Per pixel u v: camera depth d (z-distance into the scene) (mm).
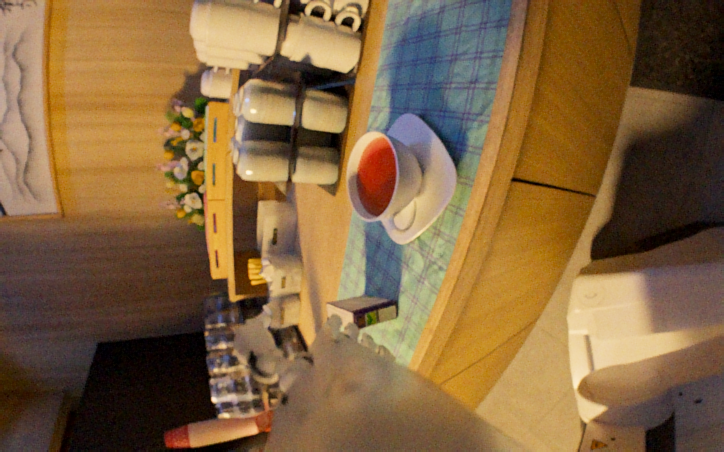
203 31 295
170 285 1109
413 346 326
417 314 320
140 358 880
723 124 326
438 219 286
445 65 256
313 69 479
